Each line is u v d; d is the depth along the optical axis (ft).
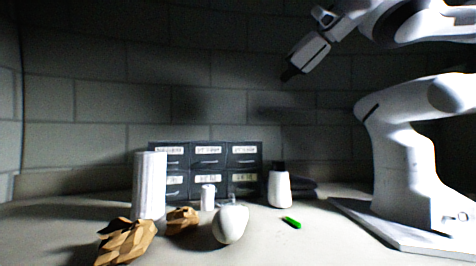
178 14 3.040
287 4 3.299
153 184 1.732
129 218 1.815
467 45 3.686
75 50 2.836
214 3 3.124
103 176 2.757
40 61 2.779
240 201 2.179
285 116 3.238
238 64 3.149
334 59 3.391
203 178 2.230
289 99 3.259
